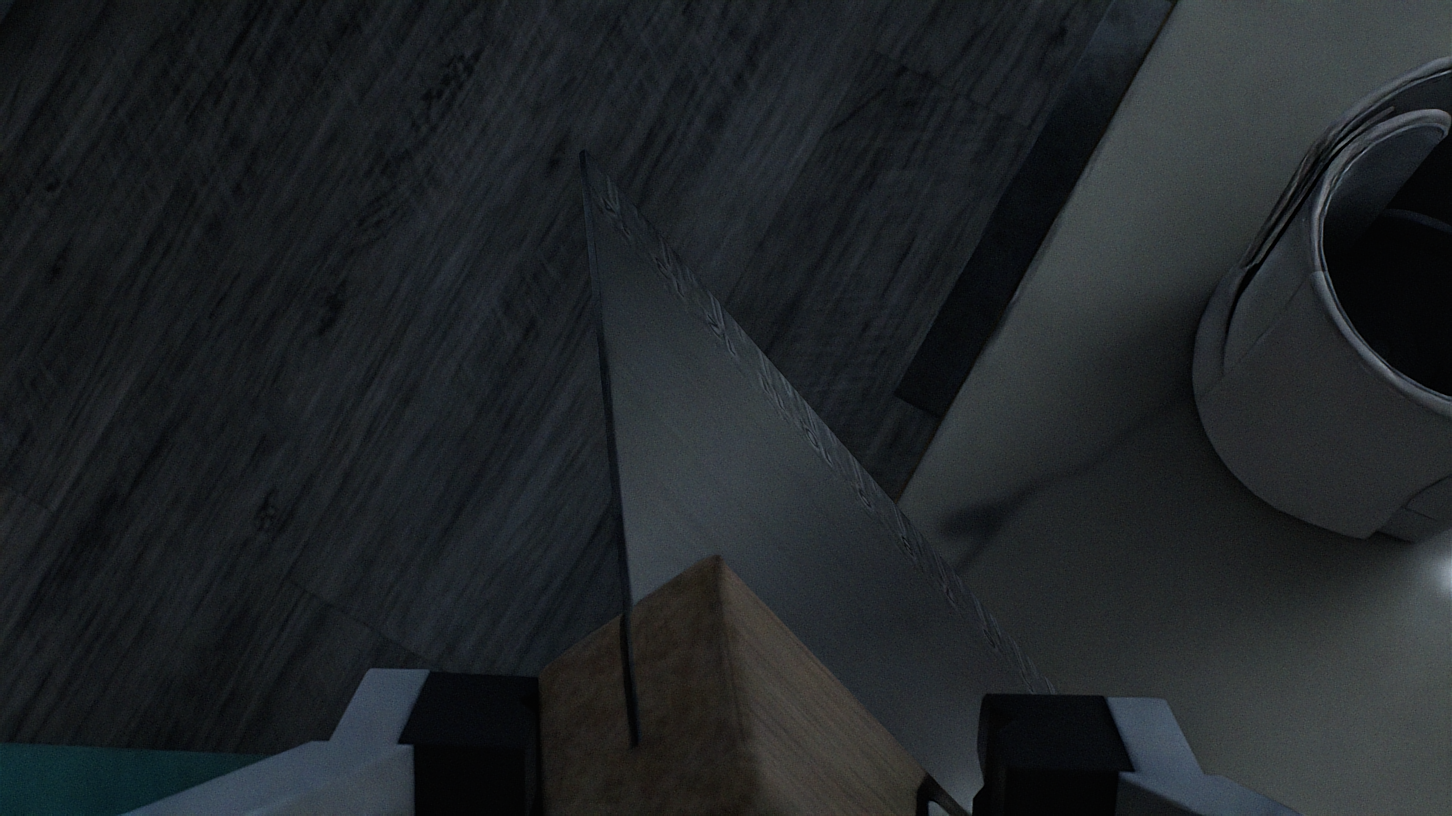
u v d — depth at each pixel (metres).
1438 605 0.508
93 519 1.485
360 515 1.466
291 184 1.512
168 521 1.479
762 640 0.141
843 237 1.466
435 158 1.505
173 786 0.959
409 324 1.486
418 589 1.454
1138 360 0.525
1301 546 0.514
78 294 1.514
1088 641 0.515
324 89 1.522
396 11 1.527
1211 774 0.507
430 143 1.507
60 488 1.491
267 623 1.460
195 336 1.500
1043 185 0.707
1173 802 0.133
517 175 1.497
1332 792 0.503
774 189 1.477
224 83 1.530
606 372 0.178
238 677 1.455
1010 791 0.140
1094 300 0.529
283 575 1.464
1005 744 0.143
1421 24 0.532
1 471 1.497
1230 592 0.513
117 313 1.509
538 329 1.476
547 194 1.492
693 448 0.187
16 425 1.502
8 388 1.507
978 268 0.704
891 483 1.434
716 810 0.124
